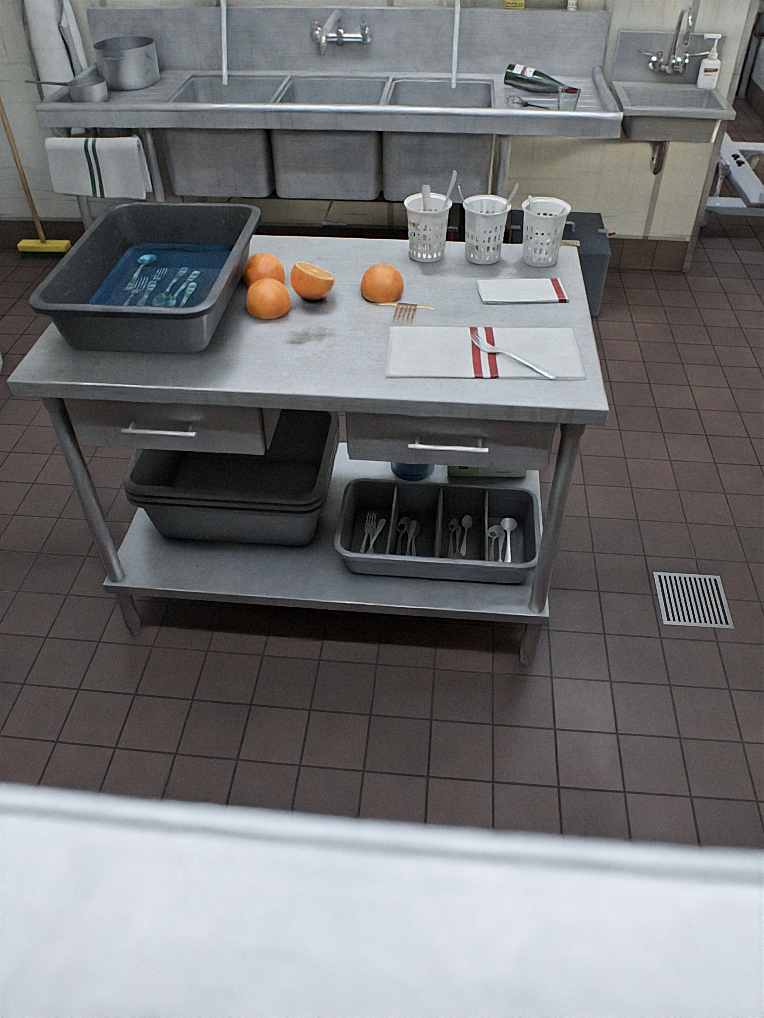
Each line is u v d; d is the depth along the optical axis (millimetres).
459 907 344
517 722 1999
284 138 2910
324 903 346
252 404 1548
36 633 2218
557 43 3111
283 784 1882
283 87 3112
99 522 1901
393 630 2218
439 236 1874
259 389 1531
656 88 3138
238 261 1684
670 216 3600
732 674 2095
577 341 1649
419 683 2089
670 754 1927
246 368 1585
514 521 2179
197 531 2120
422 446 1573
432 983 322
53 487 2673
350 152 2924
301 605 2018
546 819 1811
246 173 3018
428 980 322
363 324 1705
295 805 1843
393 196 3027
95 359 1617
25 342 3362
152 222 1914
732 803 1831
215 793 1866
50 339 1677
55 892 349
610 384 3087
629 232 3673
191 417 1624
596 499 2604
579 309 1746
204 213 1890
